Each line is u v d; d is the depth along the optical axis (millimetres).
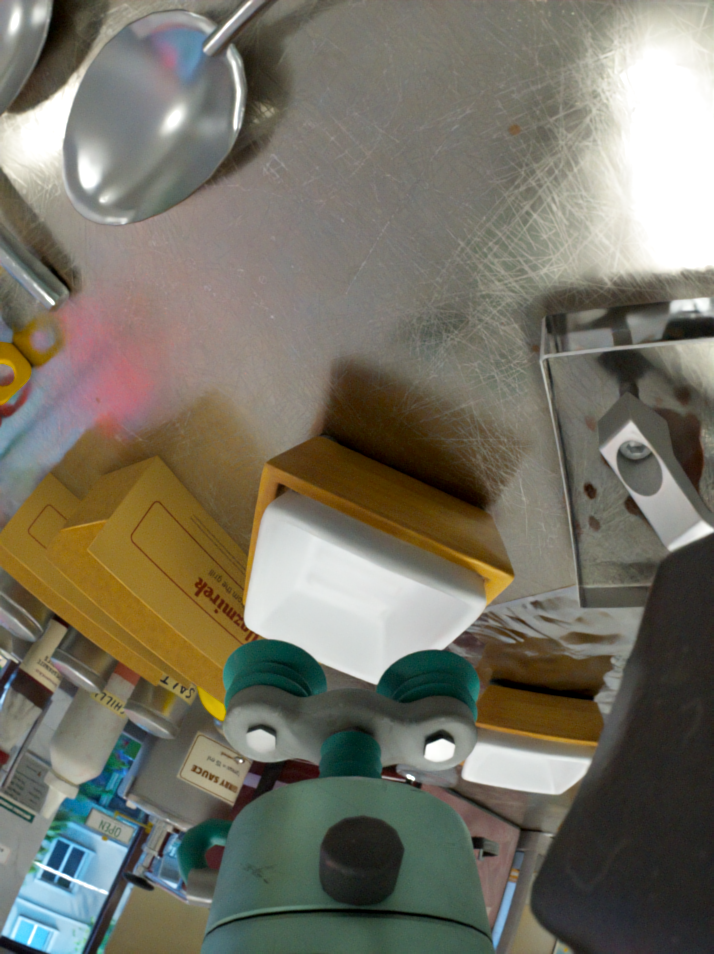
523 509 200
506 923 634
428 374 171
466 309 149
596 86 89
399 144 118
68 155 130
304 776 663
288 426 211
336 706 122
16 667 1805
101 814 1915
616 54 80
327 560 226
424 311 154
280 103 117
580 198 112
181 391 217
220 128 118
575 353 121
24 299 206
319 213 140
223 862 73
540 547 213
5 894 1318
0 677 1799
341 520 176
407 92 106
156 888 2039
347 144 122
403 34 94
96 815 1893
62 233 171
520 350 152
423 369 170
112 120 125
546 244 125
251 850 69
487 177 117
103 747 521
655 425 118
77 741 500
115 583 293
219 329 185
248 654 143
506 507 203
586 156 103
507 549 221
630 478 121
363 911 54
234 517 276
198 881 72
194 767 553
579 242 121
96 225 165
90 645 444
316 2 92
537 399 163
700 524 103
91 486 314
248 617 241
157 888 2043
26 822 1573
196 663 333
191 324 188
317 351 179
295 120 120
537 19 81
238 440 228
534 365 154
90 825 1847
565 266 128
